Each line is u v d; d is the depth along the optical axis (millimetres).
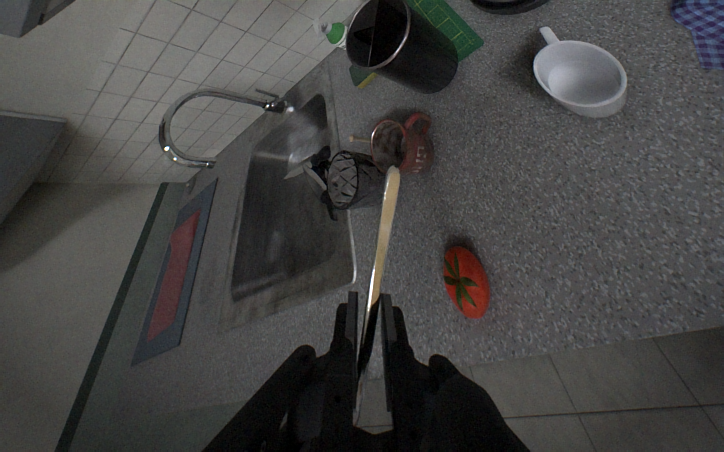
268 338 457
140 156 929
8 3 182
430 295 319
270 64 762
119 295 861
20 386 661
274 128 813
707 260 203
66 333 751
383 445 79
